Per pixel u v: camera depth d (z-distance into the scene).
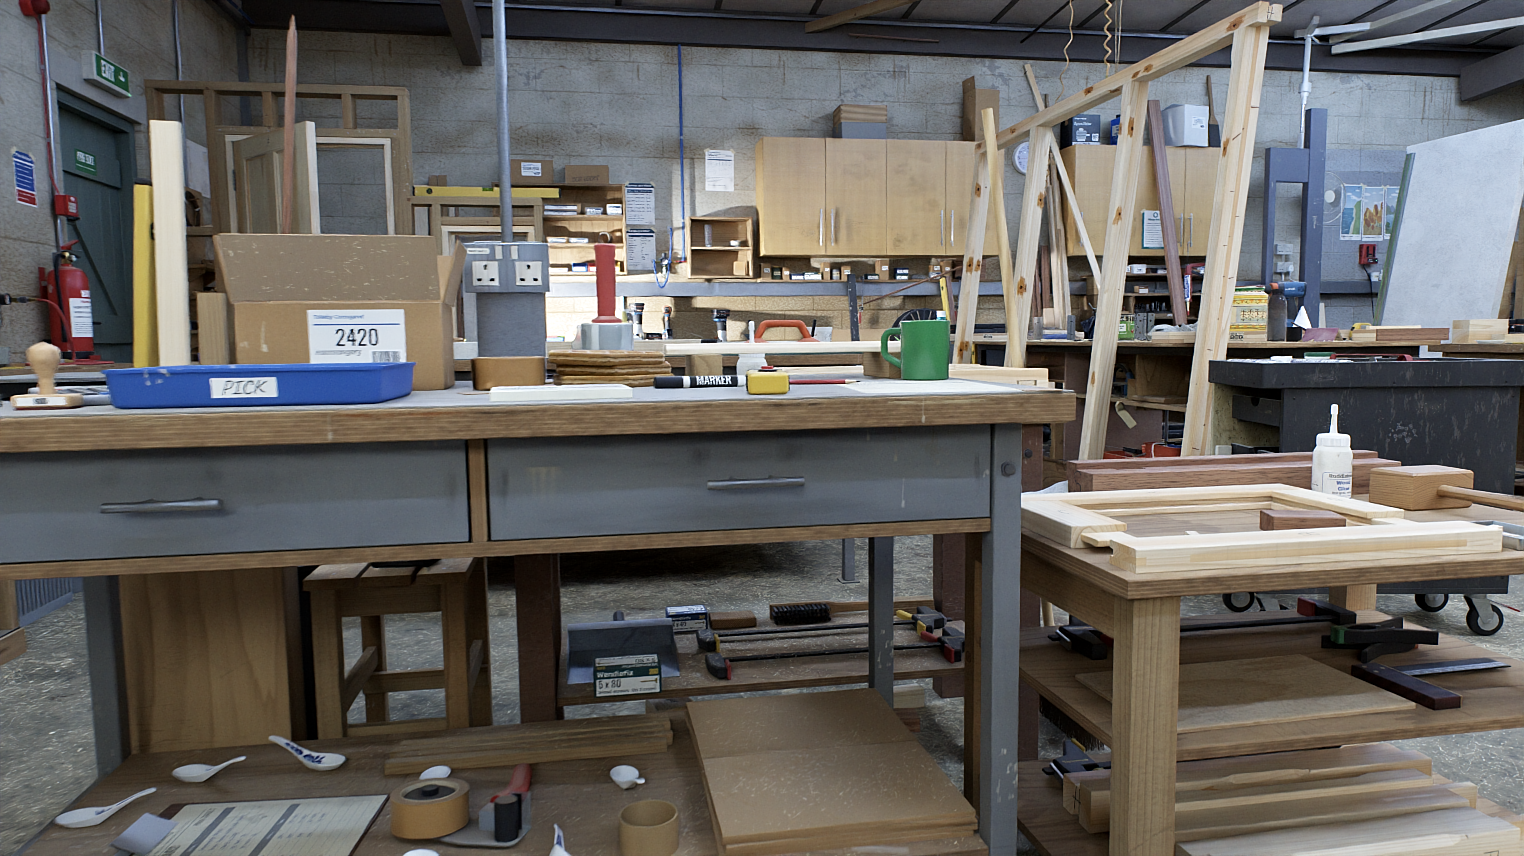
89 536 1.118
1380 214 8.354
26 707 2.523
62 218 4.287
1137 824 1.263
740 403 1.182
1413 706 1.398
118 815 1.476
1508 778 2.024
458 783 1.449
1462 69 8.266
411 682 2.267
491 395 1.174
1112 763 1.296
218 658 1.806
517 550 1.207
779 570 3.902
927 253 7.341
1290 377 2.853
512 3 6.891
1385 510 1.478
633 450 1.220
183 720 1.805
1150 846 1.270
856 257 7.526
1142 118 4.371
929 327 1.570
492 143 7.022
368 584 1.865
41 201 4.125
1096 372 4.434
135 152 5.084
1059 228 7.636
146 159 5.130
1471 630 3.018
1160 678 1.250
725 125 7.304
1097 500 1.621
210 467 1.134
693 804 1.488
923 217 7.310
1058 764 1.755
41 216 4.121
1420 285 5.471
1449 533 1.316
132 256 5.083
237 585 1.800
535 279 1.763
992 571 1.317
